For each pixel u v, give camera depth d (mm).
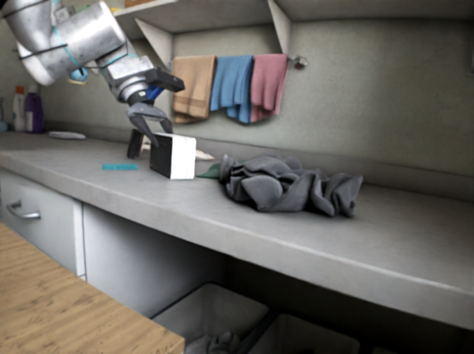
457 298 221
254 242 308
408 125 775
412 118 768
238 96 900
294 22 885
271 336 781
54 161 614
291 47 900
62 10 652
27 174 565
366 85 814
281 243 293
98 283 579
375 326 880
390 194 684
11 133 1305
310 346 790
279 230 326
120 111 1329
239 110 959
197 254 901
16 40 459
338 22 827
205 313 946
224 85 921
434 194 750
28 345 195
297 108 920
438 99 731
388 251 296
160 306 778
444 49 706
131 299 674
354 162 841
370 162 820
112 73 559
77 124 1498
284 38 855
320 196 403
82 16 494
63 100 1578
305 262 283
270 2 736
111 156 806
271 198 390
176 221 360
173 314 792
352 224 385
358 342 716
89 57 539
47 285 284
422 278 237
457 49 691
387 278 247
